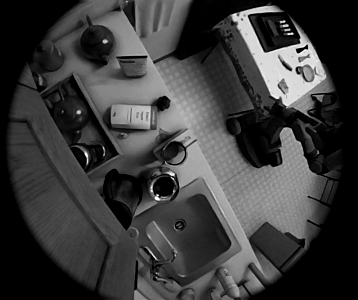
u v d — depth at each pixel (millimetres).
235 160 1781
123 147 671
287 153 1915
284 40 962
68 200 193
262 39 933
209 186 755
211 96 1672
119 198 486
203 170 745
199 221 942
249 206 1867
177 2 806
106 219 242
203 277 798
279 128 1320
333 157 674
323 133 913
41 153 188
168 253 819
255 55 939
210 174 753
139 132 679
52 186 178
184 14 965
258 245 1727
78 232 176
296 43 987
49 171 187
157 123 689
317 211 2148
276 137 1442
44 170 178
